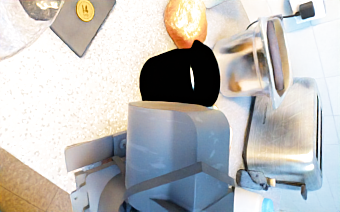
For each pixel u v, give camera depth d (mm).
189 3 401
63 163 252
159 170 121
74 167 204
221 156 127
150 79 330
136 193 124
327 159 1115
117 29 337
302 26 680
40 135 237
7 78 218
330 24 633
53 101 253
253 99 668
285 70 547
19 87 226
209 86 345
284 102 593
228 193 132
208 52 330
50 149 243
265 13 707
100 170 197
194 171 102
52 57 258
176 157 118
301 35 702
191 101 299
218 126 126
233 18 648
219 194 125
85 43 286
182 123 117
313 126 511
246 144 593
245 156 582
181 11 395
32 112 233
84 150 210
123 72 336
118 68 330
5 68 217
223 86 517
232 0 659
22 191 883
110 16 329
